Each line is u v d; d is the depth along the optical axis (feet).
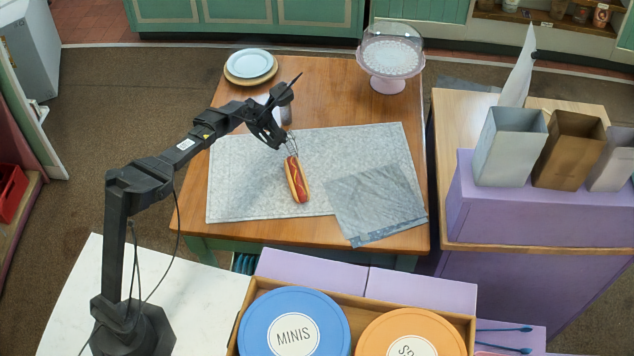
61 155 7.504
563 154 2.847
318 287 3.364
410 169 4.170
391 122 4.532
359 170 4.159
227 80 4.930
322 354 2.818
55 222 6.633
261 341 2.867
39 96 8.276
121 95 8.455
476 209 3.213
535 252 3.568
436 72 8.884
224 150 4.292
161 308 3.357
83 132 7.850
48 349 3.073
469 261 3.791
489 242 3.531
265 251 3.548
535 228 3.342
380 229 3.779
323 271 3.447
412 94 4.808
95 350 3.096
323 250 3.958
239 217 3.836
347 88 4.854
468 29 8.799
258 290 3.313
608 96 8.610
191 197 3.971
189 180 4.086
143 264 3.621
